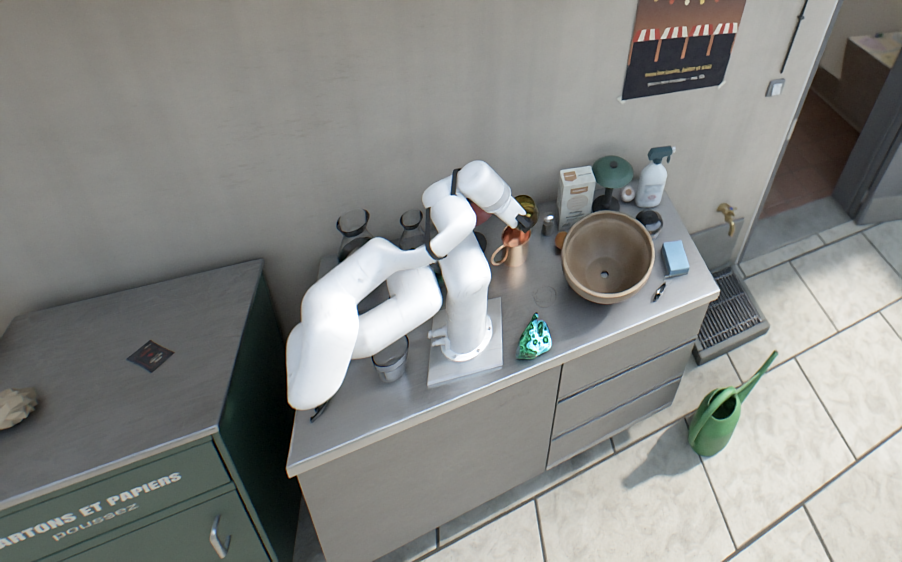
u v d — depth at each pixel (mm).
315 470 1051
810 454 1895
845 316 2443
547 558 1517
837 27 4036
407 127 1287
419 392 1127
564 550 1539
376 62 1164
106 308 1089
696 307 1529
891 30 3572
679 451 1822
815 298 2503
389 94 1219
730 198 2231
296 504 1457
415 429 1149
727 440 1829
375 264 934
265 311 1268
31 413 919
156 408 958
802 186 3219
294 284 1362
